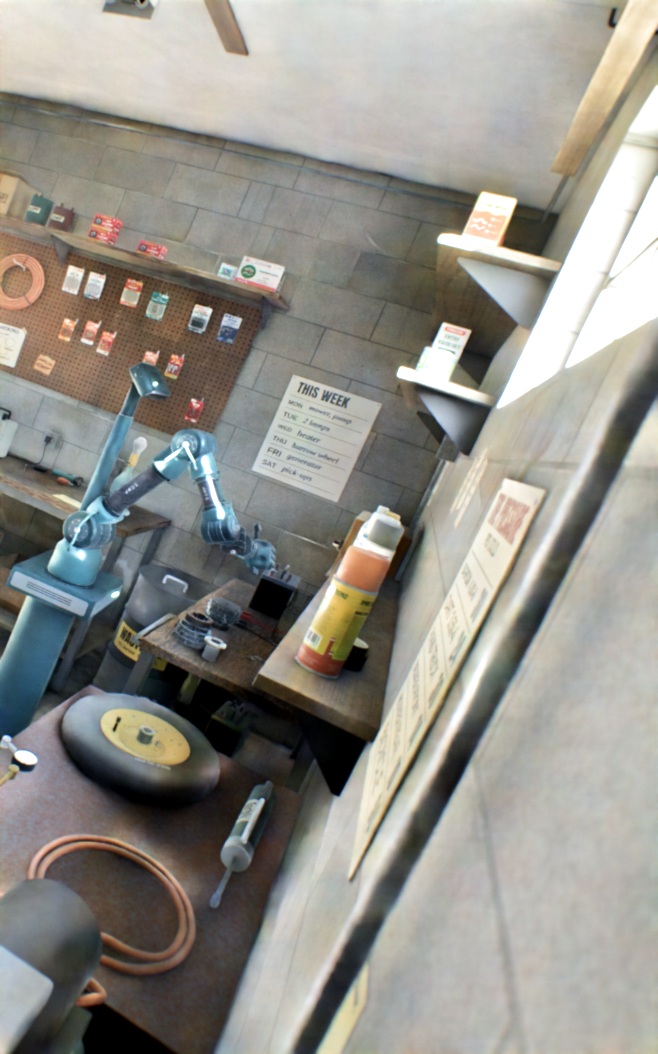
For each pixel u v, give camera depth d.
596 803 0.250
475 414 1.699
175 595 3.119
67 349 3.811
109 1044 1.453
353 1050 0.392
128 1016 1.033
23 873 1.237
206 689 3.544
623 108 1.974
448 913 0.347
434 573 1.229
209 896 1.335
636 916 0.195
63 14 2.755
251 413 3.488
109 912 1.215
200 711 3.081
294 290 3.425
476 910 0.313
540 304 1.654
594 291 1.480
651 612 0.280
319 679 1.044
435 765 0.362
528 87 2.154
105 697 1.797
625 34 1.262
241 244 3.518
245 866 1.419
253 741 2.972
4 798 1.414
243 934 1.268
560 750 0.306
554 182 2.742
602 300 1.436
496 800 0.357
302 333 3.409
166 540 3.629
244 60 2.626
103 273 3.746
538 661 0.398
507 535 0.657
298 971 0.684
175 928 1.229
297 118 2.989
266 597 2.690
